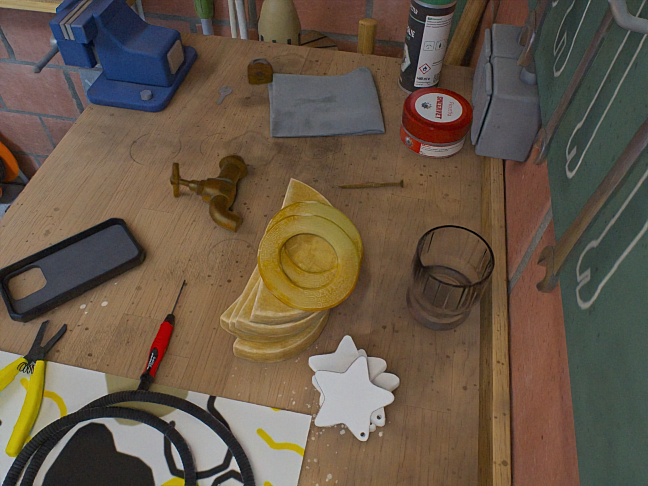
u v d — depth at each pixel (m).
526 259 0.497
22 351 0.533
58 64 1.502
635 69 0.274
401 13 1.188
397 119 0.779
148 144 0.734
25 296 0.574
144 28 0.787
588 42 0.354
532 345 0.435
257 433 0.483
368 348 0.543
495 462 0.426
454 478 0.464
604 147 0.300
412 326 0.561
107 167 0.704
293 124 0.760
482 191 0.675
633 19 0.178
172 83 0.802
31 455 0.455
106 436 0.478
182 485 0.453
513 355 0.485
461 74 0.857
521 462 0.412
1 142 1.832
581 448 0.265
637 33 0.278
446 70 0.863
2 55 1.515
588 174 0.318
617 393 0.238
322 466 0.469
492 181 0.630
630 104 0.274
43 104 1.643
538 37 0.394
